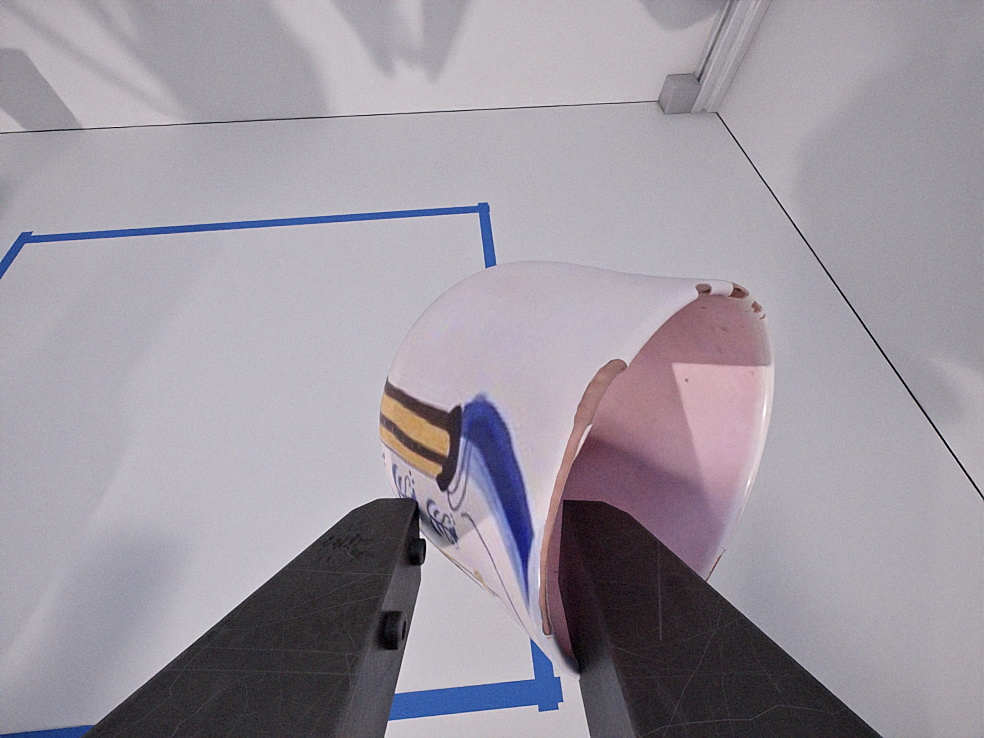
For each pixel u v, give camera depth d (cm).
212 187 47.5
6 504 29.2
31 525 28.5
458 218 44.9
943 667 24.5
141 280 40.1
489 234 43.5
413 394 9.3
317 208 45.7
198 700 5.1
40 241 42.8
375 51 49.0
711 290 7.4
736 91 51.9
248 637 5.9
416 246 42.6
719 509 12.1
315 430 32.1
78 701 23.6
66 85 49.0
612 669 5.6
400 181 48.2
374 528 8.4
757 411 11.4
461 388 8.2
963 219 29.5
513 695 23.8
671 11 48.2
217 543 27.9
